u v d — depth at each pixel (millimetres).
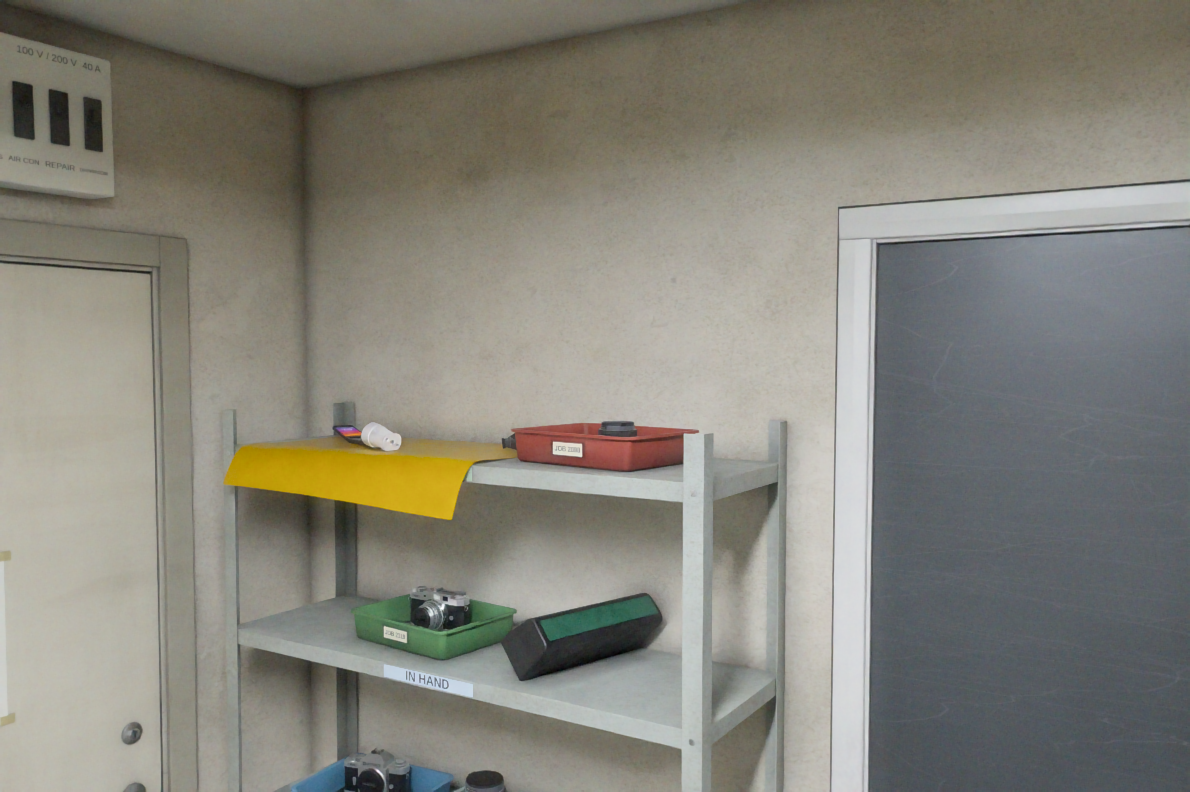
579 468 1587
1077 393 1458
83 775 1867
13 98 1647
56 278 1792
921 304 1568
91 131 1757
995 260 1508
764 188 1680
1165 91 1370
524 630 1637
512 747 2021
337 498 1731
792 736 1700
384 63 2041
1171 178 1370
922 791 1604
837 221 1616
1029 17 1454
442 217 2052
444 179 2045
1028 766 1518
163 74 1959
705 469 1412
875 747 1641
